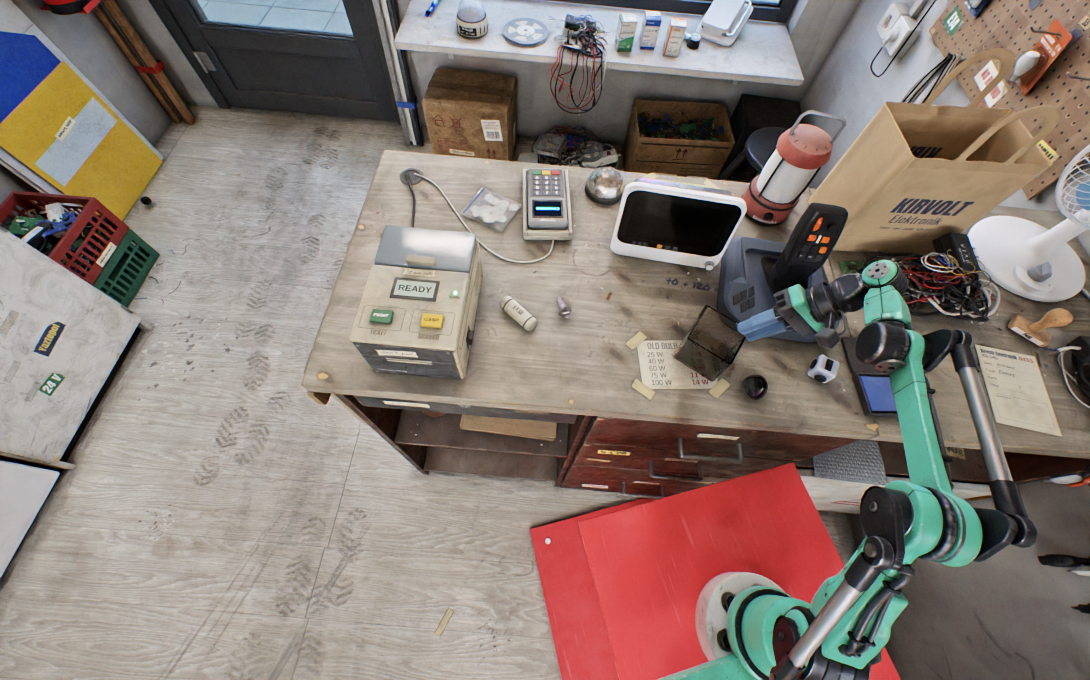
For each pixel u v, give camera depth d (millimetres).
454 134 2090
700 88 2109
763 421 728
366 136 2352
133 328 1670
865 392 747
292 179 2185
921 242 878
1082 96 957
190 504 1484
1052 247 857
